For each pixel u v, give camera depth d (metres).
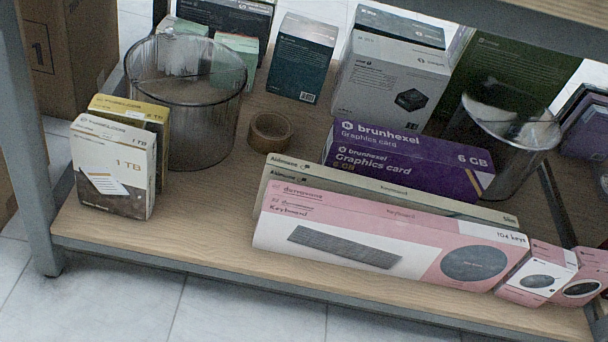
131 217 0.880
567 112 1.348
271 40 1.697
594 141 1.288
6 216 0.996
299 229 0.851
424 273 0.916
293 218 0.831
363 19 1.201
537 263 0.866
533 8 0.454
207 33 1.151
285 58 1.144
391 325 1.053
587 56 0.520
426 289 0.928
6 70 0.601
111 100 0.812
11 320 0.883
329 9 1.943
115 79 1.380
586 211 1.192
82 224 0.854
